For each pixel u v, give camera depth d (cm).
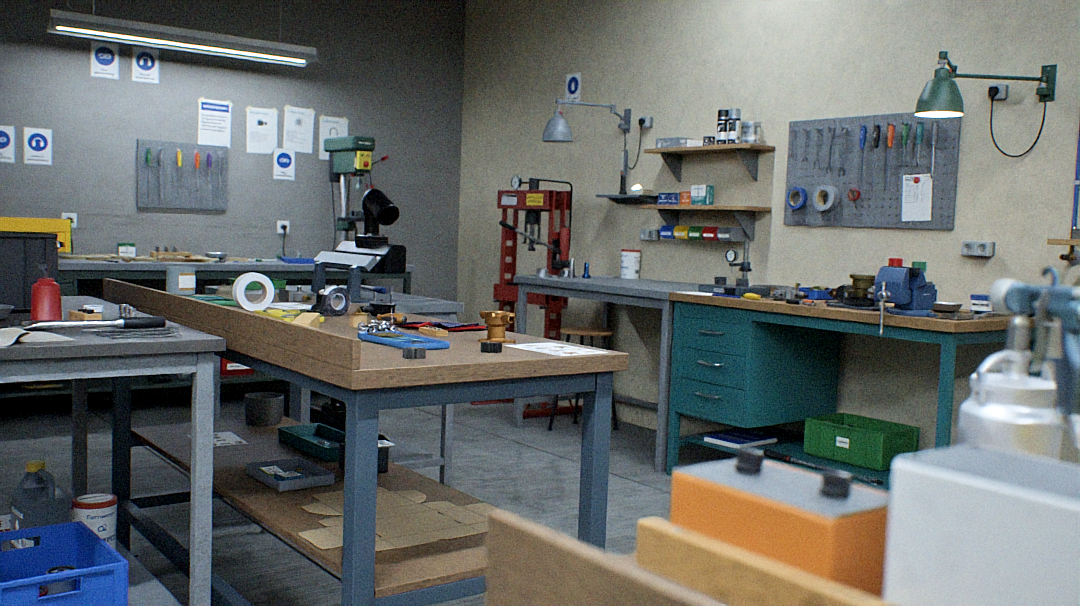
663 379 497.4
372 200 431.8
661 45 598.8
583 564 72.1
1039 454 100.2
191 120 651.2
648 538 86.9
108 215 625.6
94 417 581.0
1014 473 66.8
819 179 507.5
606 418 240.2
